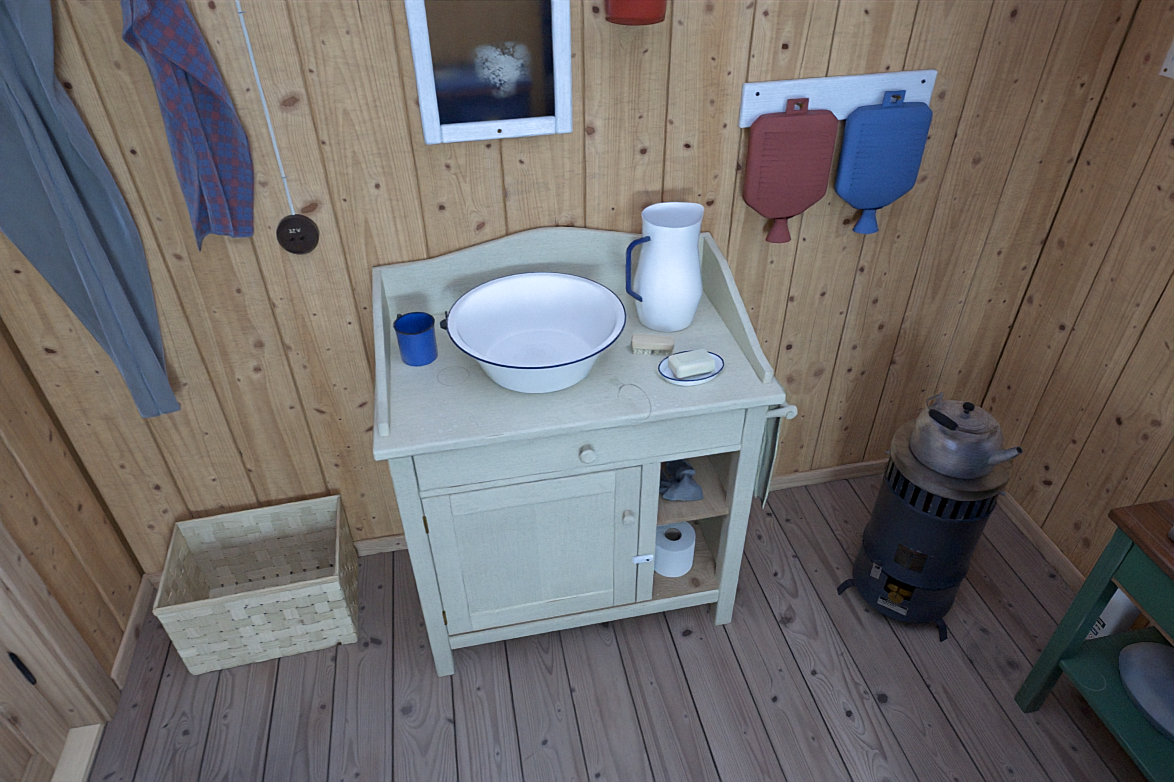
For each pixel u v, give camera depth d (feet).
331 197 5.136
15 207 4.670
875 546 6.170
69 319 5.244
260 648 6.122
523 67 4.804
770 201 5.503
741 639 6.354
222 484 6.351
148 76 4.463
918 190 5.988
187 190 4.686
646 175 5.455
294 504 6.460
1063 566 6.767
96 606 5.914
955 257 6.460
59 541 5.534
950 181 6.005
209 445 6.093
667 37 4.914
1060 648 5.325
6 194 4.596
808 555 7.057
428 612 5.603
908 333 6.879
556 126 5.048
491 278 5.590
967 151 5.865
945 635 6.311
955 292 6.693
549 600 5.822
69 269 4.989
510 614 5.810
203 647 5.963
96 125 4.562
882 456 7.819
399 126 4.913
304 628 6.111
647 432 4.960
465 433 4.598
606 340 4.727
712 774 5.469
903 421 7.564
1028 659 6.170
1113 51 5.605
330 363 5.864
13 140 4.456
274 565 6.838
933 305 6.732
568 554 5.557
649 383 4.974
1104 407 6.170
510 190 5.333
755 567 6.954
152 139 4.670
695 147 5.403
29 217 4.747
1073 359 6.415
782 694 5.955
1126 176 5.696
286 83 4.632
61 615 5.345
